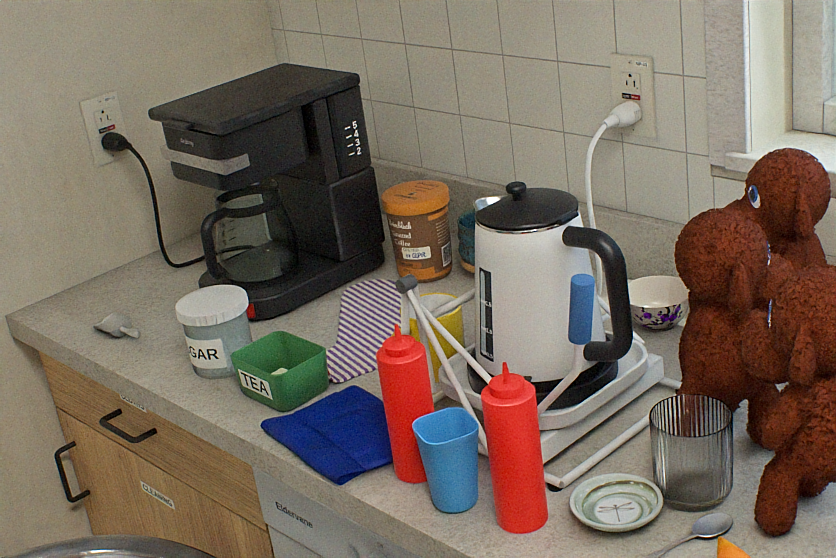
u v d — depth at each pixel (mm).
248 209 1789
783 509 1167
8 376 1994
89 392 1918
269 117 1715
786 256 1389
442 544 1261
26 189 1945
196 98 1801
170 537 1903
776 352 1131
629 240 1747
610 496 1279
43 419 2057
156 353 1760
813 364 1079
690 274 1252
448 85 1924
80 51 1959
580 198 1808
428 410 1337
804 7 1541
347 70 2096
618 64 1653
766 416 1128
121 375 1710
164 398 1632
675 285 1647
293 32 2166
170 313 1883
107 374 1744
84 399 1946
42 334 1875
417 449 1345
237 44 2168
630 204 1740
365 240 1894
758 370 1146
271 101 1729
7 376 1993
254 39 2191
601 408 1396
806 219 1352
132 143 2062
